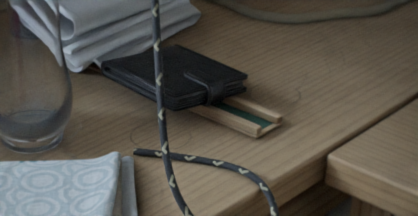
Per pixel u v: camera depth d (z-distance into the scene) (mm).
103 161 743
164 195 726
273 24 1051
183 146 796
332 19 1065
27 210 682
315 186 845
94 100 879
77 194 701
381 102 868
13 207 686
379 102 868
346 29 1037
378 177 747
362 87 898
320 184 851
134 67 868
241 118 817
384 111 851
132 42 959
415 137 804
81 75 931
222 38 1014
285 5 1108
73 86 908
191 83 834
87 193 700
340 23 1053
